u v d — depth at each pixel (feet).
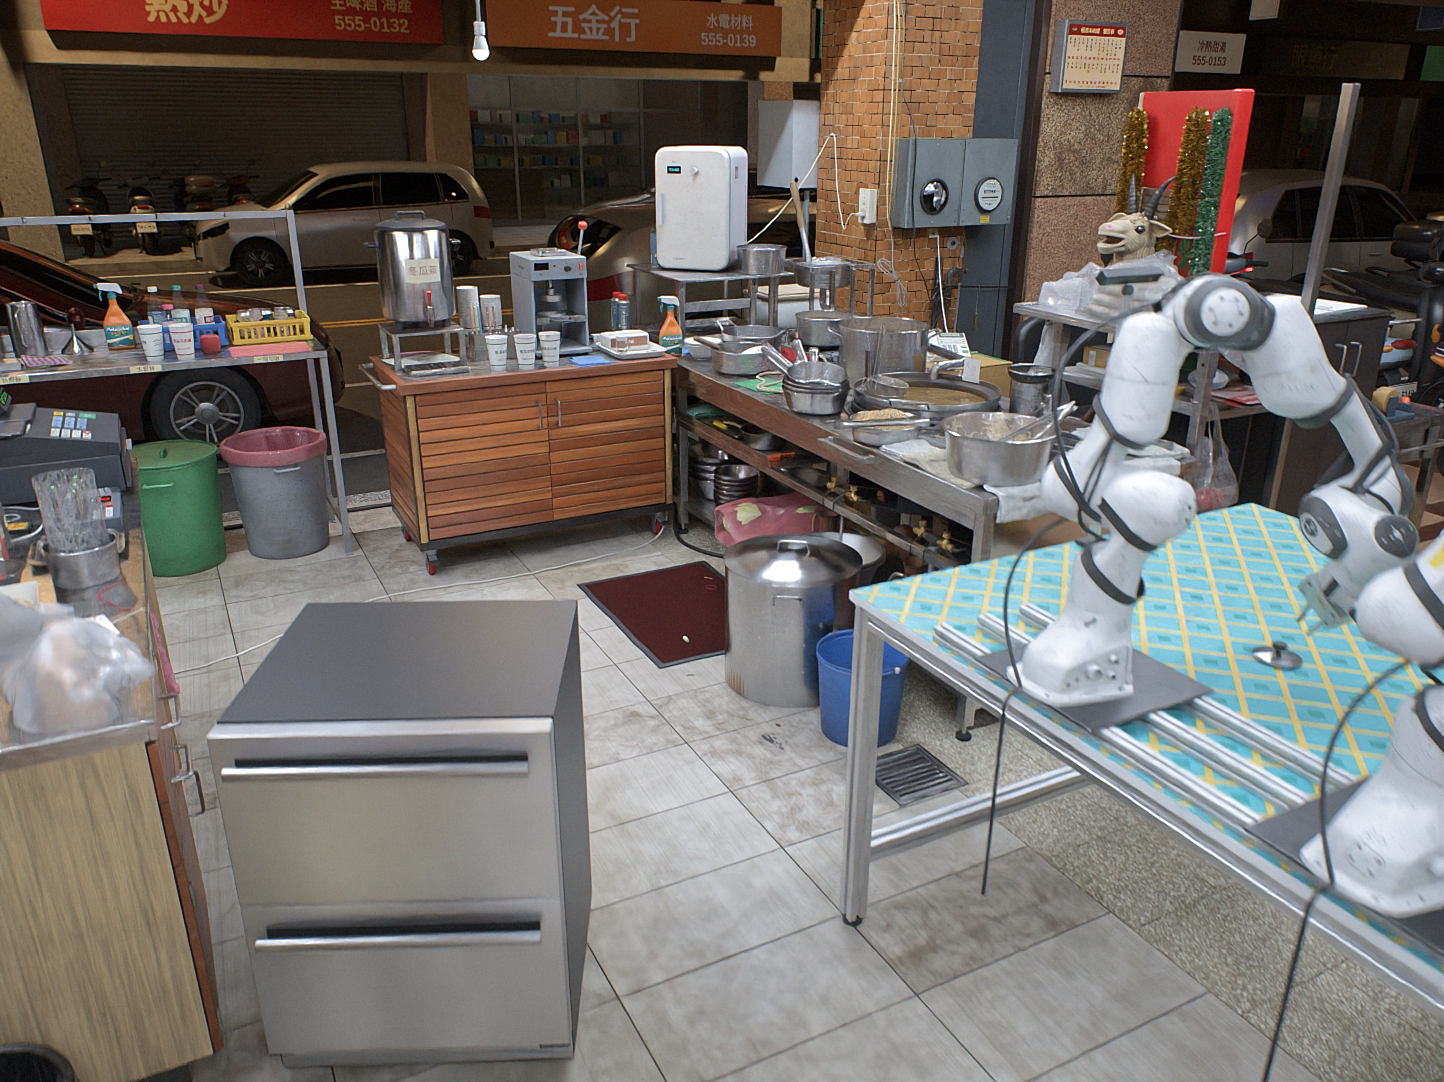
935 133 18.233
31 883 6.234
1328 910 4.732
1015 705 6.372
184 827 7.386
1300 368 5.530
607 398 15.478
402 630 7.501
